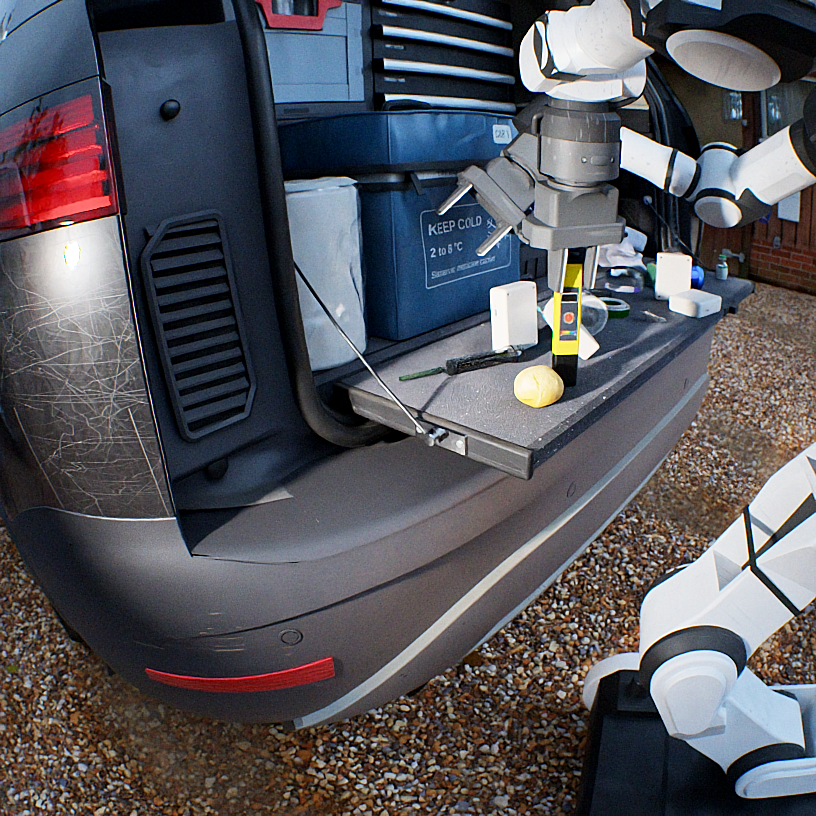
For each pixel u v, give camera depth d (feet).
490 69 4.667
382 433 2.482
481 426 2.059
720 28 0.795
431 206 2.745
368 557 2.096
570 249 4.663
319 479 2.322
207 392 2.042
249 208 1.986
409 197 2.667
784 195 2.293
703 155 2.631
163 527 1.848
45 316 1.489
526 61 1.653
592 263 2.082
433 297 2.968
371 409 2.330
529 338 2.729
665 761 2.748
